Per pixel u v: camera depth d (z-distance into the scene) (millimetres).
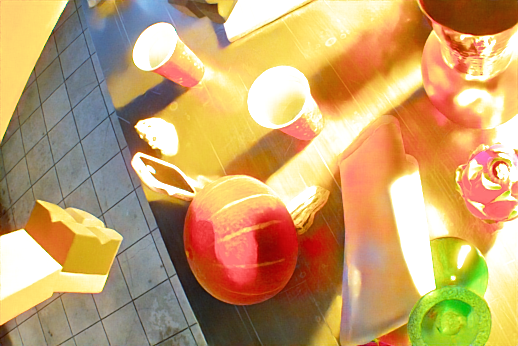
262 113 586
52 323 1888
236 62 726
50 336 1880
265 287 509
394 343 530
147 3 854
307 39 679
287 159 650
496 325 481
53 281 90
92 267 99
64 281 92
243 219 496
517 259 488
